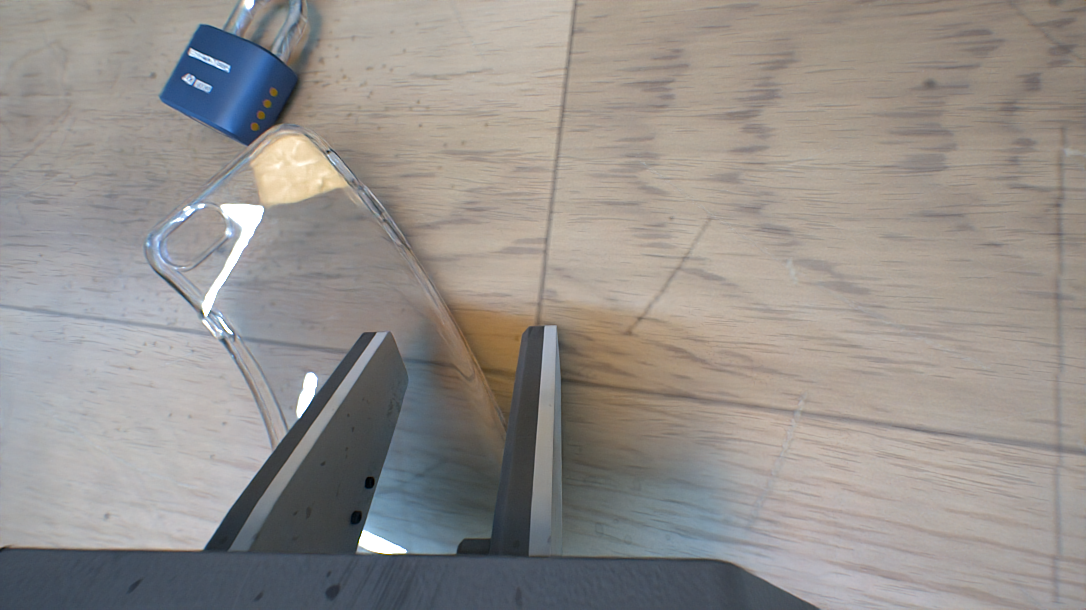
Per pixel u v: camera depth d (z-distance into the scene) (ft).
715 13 0.418
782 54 0.397
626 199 0.409
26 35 0.659
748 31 0.408
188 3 0.588
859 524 0.330
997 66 0.356
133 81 0.589
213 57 0.475
